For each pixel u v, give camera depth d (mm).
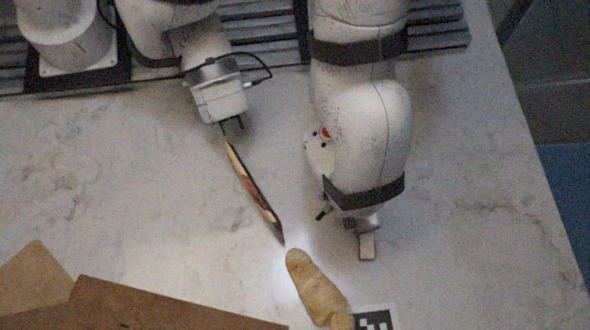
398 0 335
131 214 699
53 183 722
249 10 792
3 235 692
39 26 671
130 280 661
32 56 759
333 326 597
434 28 767
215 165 726
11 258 677
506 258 659
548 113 1528
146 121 760
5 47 774
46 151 743
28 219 700
